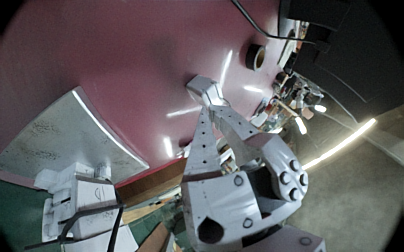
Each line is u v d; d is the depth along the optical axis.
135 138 0.096
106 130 0.053
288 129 4.313
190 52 0.059
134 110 0.072
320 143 0.997
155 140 0.124
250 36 0.062
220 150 5.395
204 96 0.073
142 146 0.114
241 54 0.086
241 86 0.153
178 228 0.463
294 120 3.722
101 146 0.055
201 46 0.058
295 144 2.467
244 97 0.201
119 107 0.058
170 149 0.171
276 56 0.129
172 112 0.107
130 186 0.197
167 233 0.323
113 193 0.052
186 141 0.187
